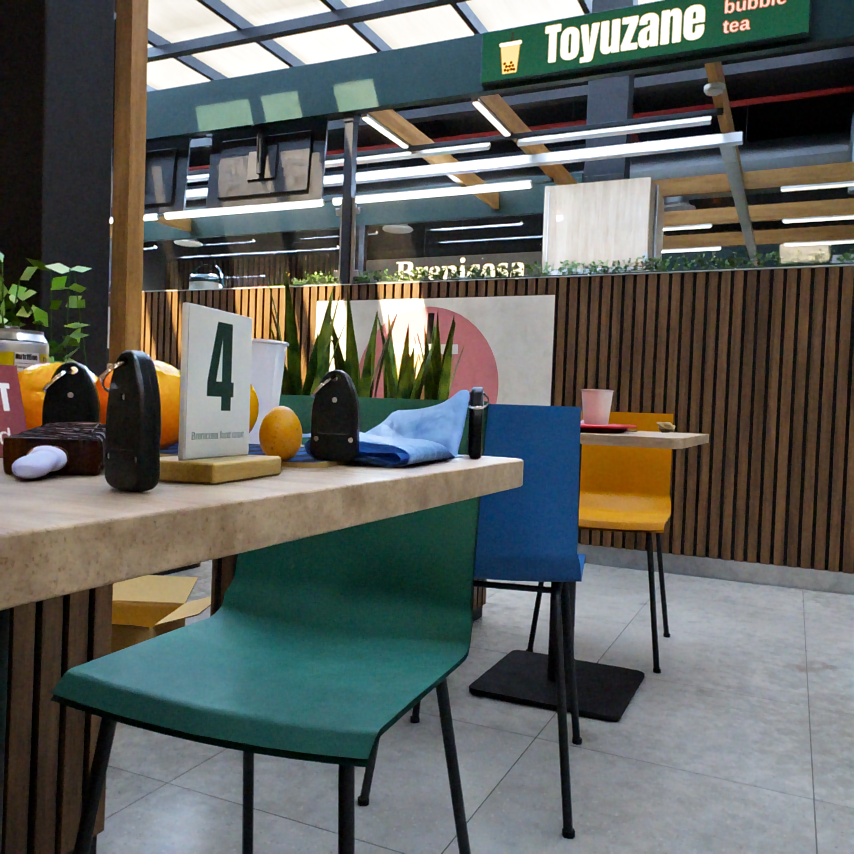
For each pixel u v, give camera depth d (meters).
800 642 2.861
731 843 1.490
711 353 3.926
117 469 0.391
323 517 0.441
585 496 2.891
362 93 4.734
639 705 2.172
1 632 0.620
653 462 2.831
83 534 0.292
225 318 0.478
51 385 0.546
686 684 2.359
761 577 3.865
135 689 0.919
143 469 0.378
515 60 4.279
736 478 3.898
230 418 0.488
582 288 4.194
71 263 1.620
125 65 3.284
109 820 1.489
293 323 2.092
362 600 1.190
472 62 4.439
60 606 1.256
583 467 2.918
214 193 5.321
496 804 1.597
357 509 0.475
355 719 0.840
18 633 1.190
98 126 1.668
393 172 6.096
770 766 1.827
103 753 0.946
